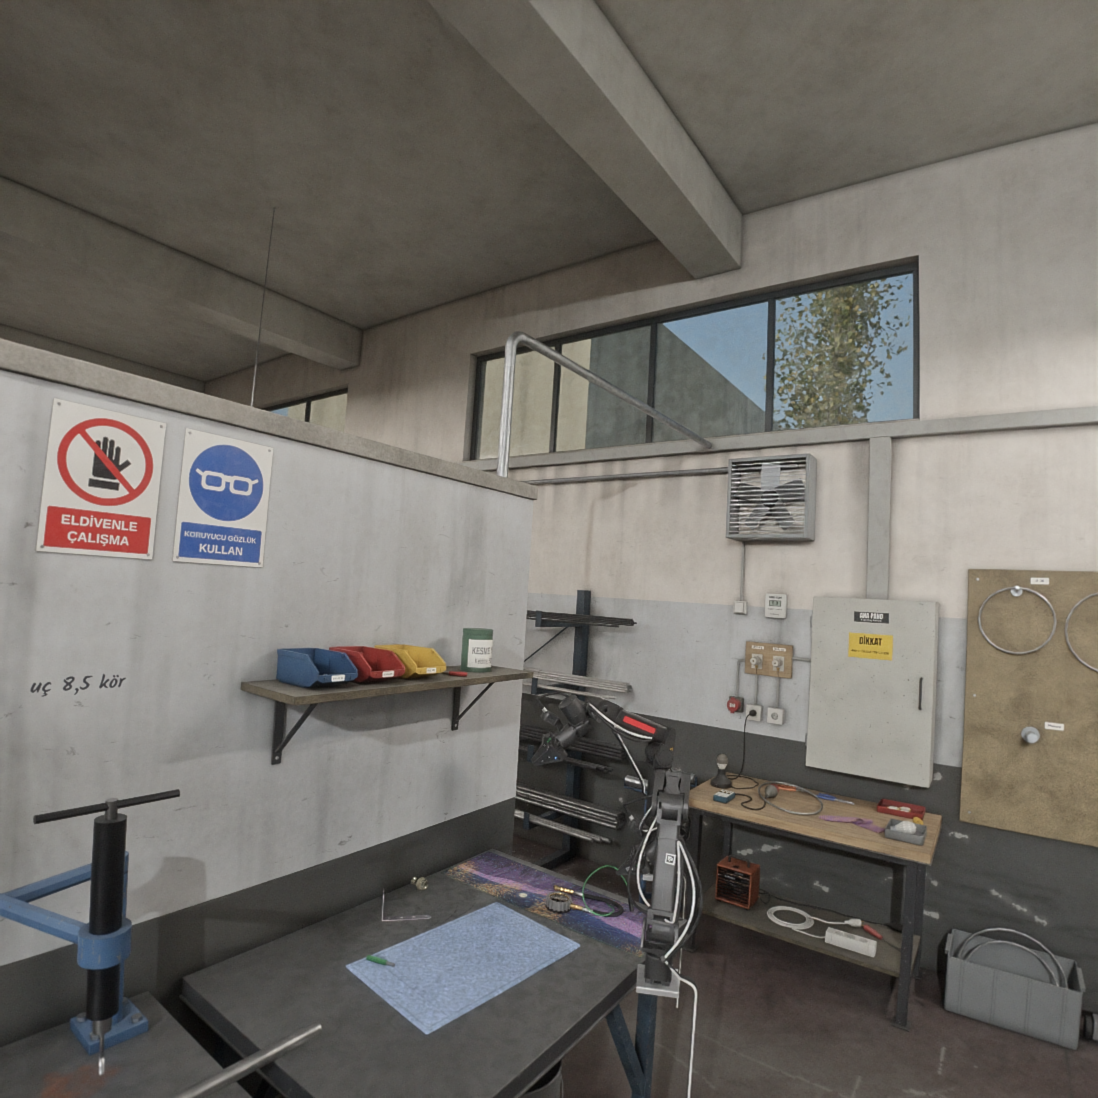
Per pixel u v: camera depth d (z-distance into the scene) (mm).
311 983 1294
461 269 4702
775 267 3661
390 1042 1137
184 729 1298
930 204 3191
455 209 3933
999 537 2910
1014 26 2341
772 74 2722
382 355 5742
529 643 4479
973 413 3013
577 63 2338
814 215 3548
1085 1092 2082
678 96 2898
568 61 2331
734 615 3636
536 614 3796
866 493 3275
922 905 2861
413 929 1543
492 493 2086
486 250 4412
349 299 5305
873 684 3009
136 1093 953
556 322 4587
